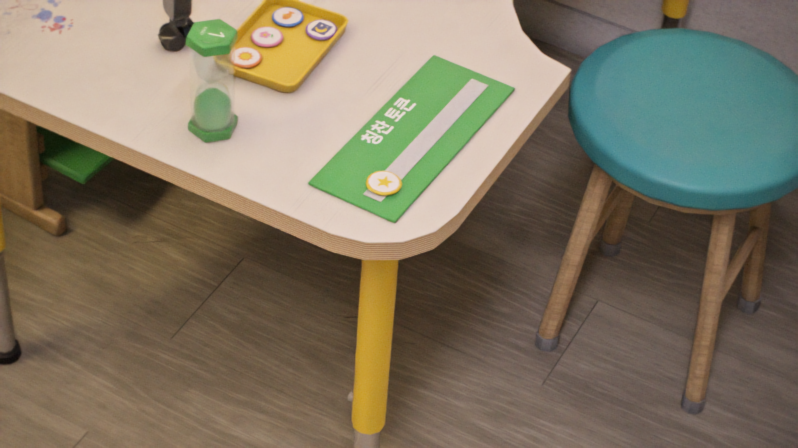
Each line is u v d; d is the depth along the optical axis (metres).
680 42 2.180
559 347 2.332
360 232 1.656
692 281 2.440
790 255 2.492
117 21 1.878
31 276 2.370
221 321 2.330
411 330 2.339
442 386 2.269
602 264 2.455
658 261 2.466
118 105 1.773
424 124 1.773
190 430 2.188
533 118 1.800
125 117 1.760
